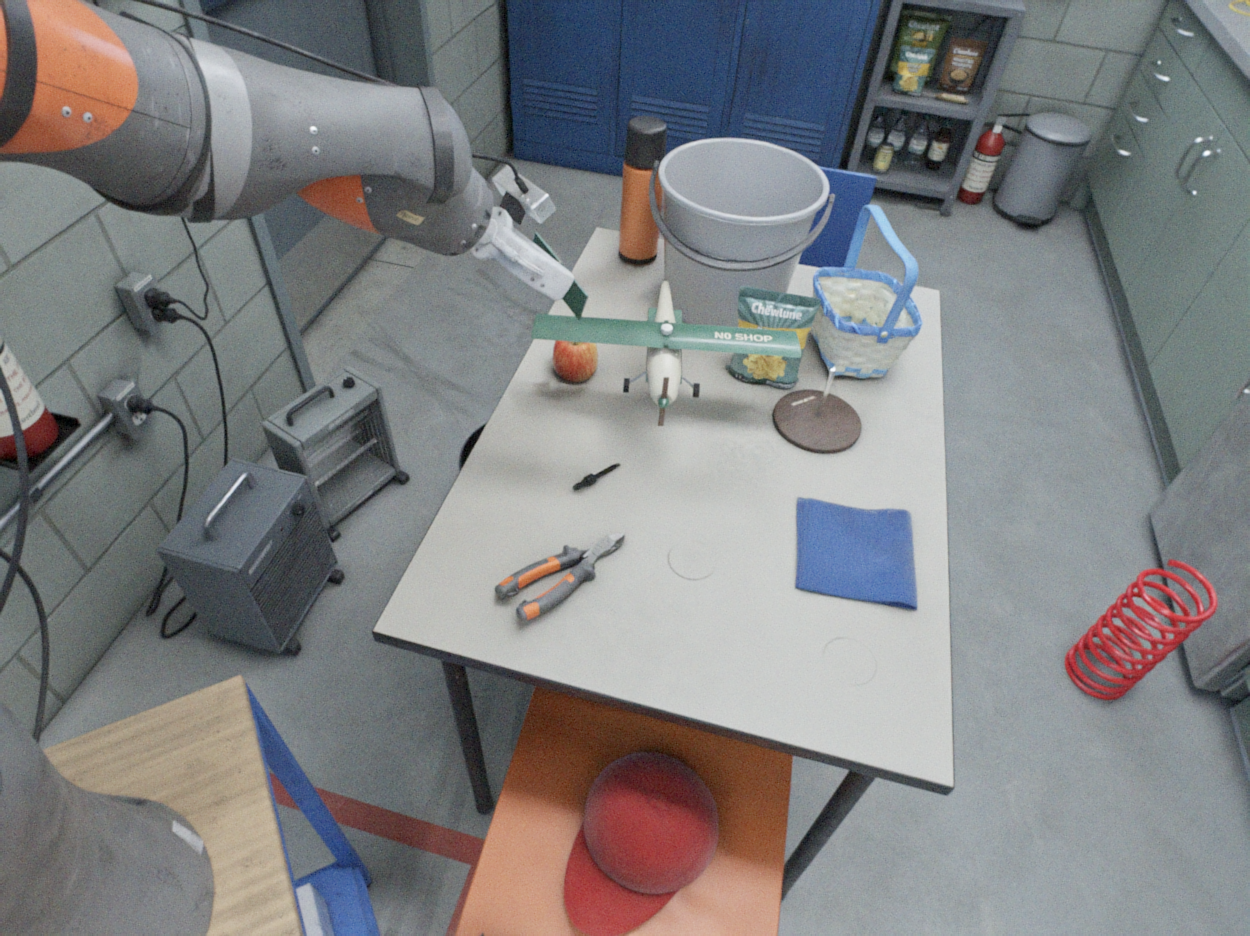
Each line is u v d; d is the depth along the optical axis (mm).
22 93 440
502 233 874
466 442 1891
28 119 453
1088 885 1478
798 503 1118
